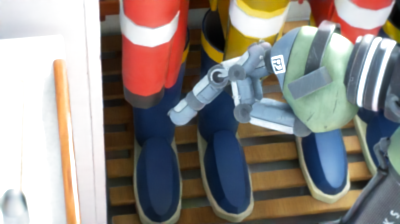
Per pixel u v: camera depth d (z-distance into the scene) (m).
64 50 1.209
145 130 1.887
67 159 1.005
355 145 2.038
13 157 1.020
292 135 2.129
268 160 2.006
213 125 1.909
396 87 0.709
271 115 0.765
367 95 0.728
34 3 1.125
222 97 1.811
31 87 1.084
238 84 0.770
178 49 1.466
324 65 0.734
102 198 1.554
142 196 1.862
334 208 1.943
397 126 1.960
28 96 1.076
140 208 1.875
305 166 1.962
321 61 0.730
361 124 2.035
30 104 1.070
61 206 0.996
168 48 1.369
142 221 1.874
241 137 2.041
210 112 1.876
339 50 0.736
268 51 0.771
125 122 2.041
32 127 1.052
